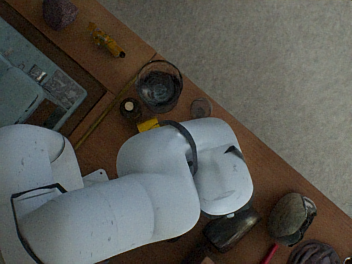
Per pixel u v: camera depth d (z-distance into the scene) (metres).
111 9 1.901
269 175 1.113
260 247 1.104
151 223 0.618
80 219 0.565
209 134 0.703
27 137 0.648
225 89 1.888
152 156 0.646
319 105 1.888
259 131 1.880
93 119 1.115
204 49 1.896
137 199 0.612
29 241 0.583
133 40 1.126
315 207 1.013
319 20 1.906
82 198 0.584
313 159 1.877
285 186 1.112
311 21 1.906
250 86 1.889
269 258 1.089
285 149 1.878
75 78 1.120
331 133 1.883
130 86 1.121
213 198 0.699
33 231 0.578
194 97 1.121
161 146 0.654
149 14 1.901
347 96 1.891
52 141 0.728
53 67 1.095
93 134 1.114
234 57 1.895
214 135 0.708
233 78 1.890
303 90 1.891
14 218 0.606
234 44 1.898
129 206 0.602
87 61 1.122
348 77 1.895
